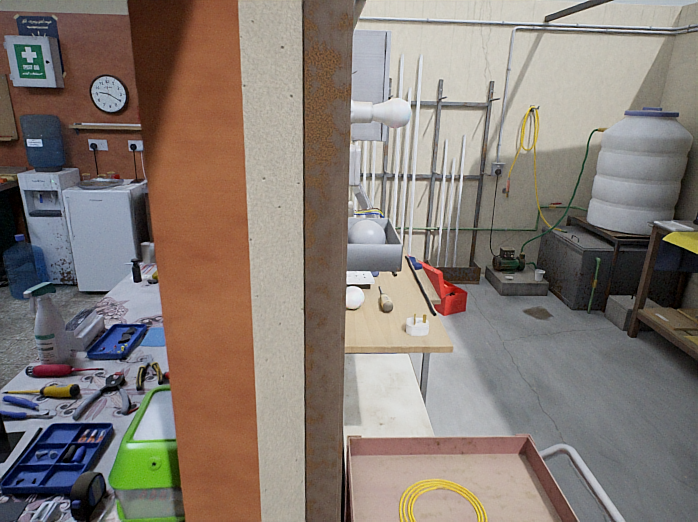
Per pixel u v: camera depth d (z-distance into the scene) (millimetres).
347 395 1677
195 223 494
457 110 3917
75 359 1452
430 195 4109
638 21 3756
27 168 3913
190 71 447
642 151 3423
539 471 1016
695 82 3592
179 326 532
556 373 2832
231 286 519
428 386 2672
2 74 3668
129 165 3947
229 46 441
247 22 435
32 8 3544
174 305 523
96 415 1205
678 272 3623
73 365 1420
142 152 3917
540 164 4094
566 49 3800
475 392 2628
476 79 3845
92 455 1043
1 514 915
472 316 3548
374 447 1066
